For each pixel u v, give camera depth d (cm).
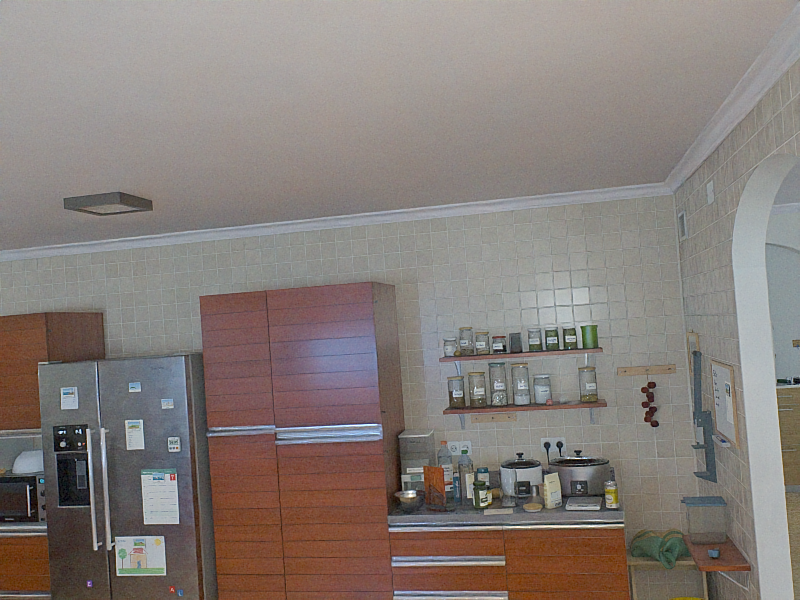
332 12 170.3
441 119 266.2
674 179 412.8
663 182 433.2
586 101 256.6
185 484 416.9
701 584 414.1
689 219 394.7
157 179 330.6
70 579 430.6
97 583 427.0
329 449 415.4
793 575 516.6
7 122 234.1
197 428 426.5
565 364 448.8
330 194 396.7
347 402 413.6
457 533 400.3
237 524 425.7
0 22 163.3
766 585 299.8
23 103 217.4
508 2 171.7
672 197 438.0
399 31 184.1
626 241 442.7
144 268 505.8
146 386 422.6
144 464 422.2
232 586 425.8
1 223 413.4
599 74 228.4
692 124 299.9
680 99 262.4
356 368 412.9
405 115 257.9
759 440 301.1
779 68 218.4
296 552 418.4
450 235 464.0
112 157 286.6
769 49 212.2
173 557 417.8
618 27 191.6
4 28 166.5
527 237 454.4
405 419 468.1
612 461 442.5
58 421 433.6
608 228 444.9
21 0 153.8
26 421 454.2
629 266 442.3
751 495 302.2
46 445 435.0
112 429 426.5
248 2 162.2
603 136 309.5
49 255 519.6
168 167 309.5
